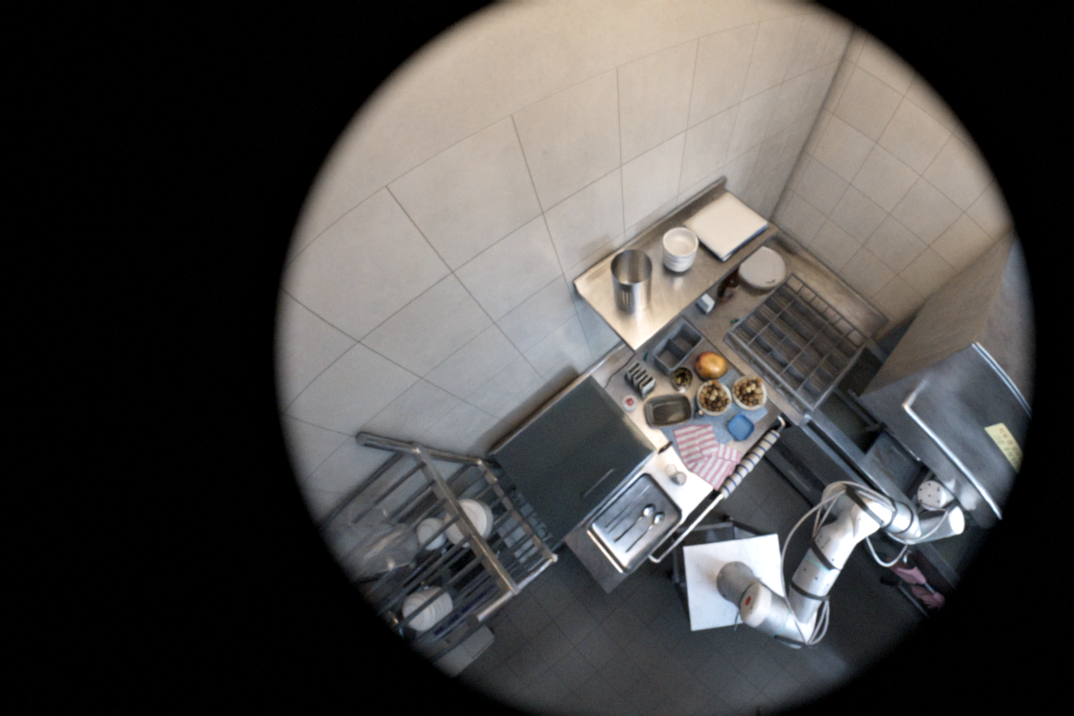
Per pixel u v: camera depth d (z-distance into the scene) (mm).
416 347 624
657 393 1480
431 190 436
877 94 972
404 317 554
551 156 544
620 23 438
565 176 599
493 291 679
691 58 583
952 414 796
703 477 1355
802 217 1568
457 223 507
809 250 1665
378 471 779
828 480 1600
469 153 439
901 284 1377
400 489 948
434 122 372
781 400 1494
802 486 1906
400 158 373
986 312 682
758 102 850
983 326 653
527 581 812
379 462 777
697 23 524
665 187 853
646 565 1948
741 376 1528
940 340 825
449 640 1274
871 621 1838
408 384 677
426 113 357
